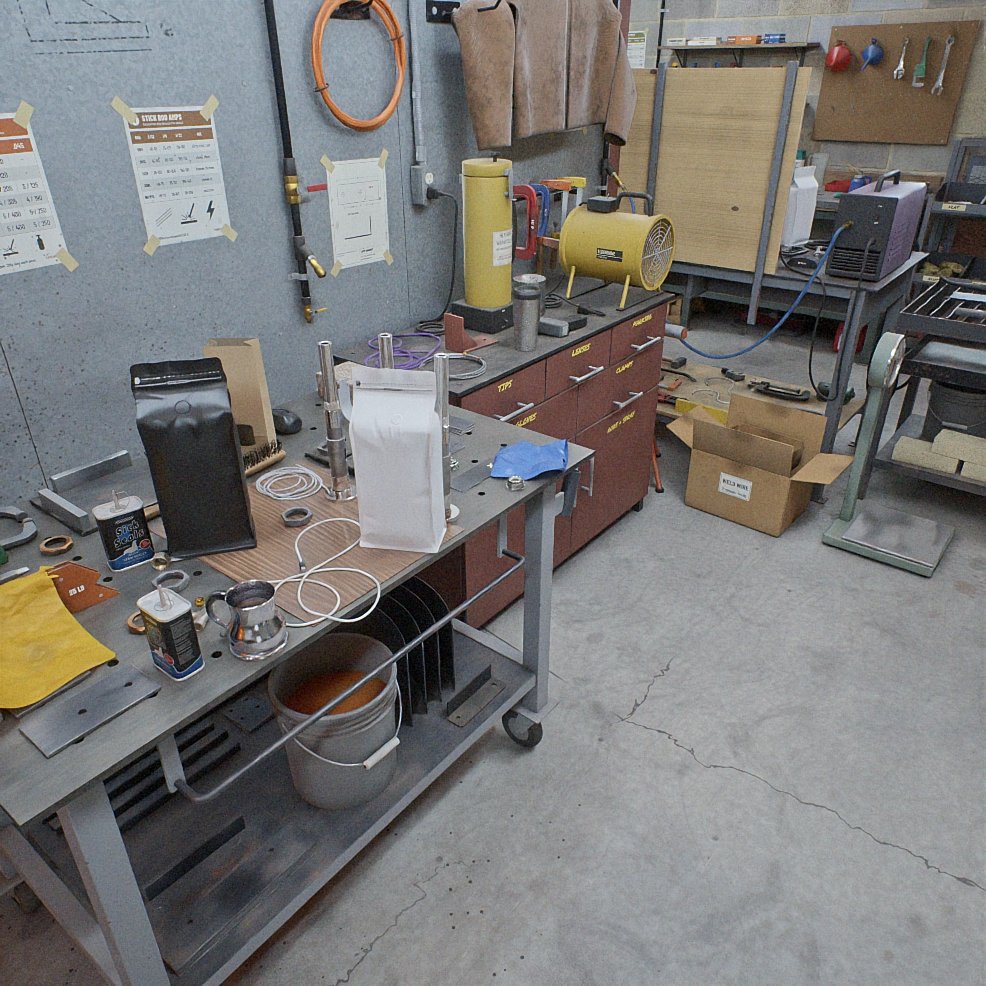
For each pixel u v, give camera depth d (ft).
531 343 7.558
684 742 7.136
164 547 4.603
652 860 6.106
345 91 6.813
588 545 9.993
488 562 7.936
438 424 4.286
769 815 6.460
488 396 7.085
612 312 8.710
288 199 6.609
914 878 5.983
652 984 5.311
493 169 7.431
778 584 9.237
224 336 6.589
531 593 6.169
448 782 6.761
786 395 12.221
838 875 6.000
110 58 5.304
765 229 9.861
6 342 5.315
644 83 10.184
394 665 5.297
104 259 5.649
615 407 9.105
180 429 4.144
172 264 6.052
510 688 6.353
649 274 9.114
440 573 7.902
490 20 7.237
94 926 4.685
